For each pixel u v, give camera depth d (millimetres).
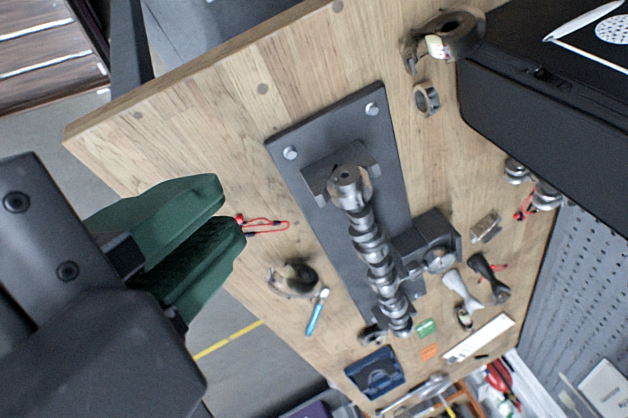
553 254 1016
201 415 114
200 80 392
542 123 390
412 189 652
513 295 1238
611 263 818
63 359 64
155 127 407
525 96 395
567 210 867
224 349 2497
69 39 848
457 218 774
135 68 510
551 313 1201
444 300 1038
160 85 394
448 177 669
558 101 361
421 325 1093
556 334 1244
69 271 83
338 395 3454
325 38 414
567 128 366
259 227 569
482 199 763
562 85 359
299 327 823
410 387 1502
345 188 446
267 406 3449
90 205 1432
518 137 436
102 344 68
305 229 613
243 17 1017
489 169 702
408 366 1309
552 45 397
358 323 924
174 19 959
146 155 424
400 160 591
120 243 100
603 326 967
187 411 83
